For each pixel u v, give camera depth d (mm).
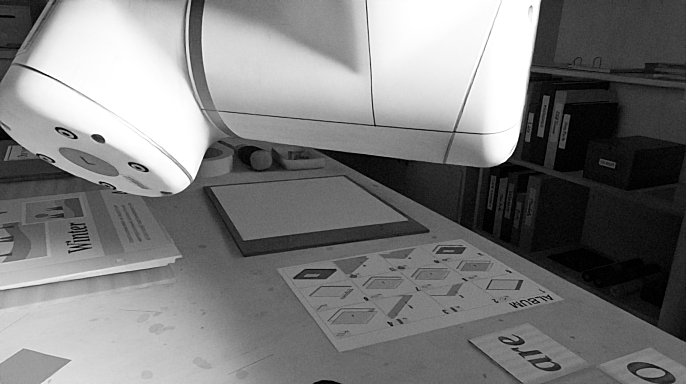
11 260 455
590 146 1939
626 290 1900
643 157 1821
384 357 374
